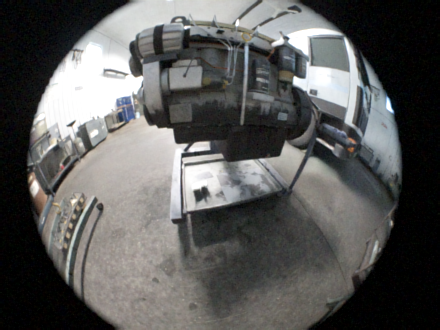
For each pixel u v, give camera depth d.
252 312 0.253
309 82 1.183
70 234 0.292
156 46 0.173
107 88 2.707
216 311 0.285
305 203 0.944
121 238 0.610
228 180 1.052
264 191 0.935
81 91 1.212
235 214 0.907
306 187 1.141
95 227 0.588
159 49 0.189
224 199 0.876
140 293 0.300
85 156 1.825
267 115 0.549
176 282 0.442
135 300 0.234
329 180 1.229
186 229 0.783
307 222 0.759
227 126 0.576
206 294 0.392
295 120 0.595
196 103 0.442
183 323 0.179
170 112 0.429
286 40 0.213
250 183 1.020
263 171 1.172
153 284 0.392
